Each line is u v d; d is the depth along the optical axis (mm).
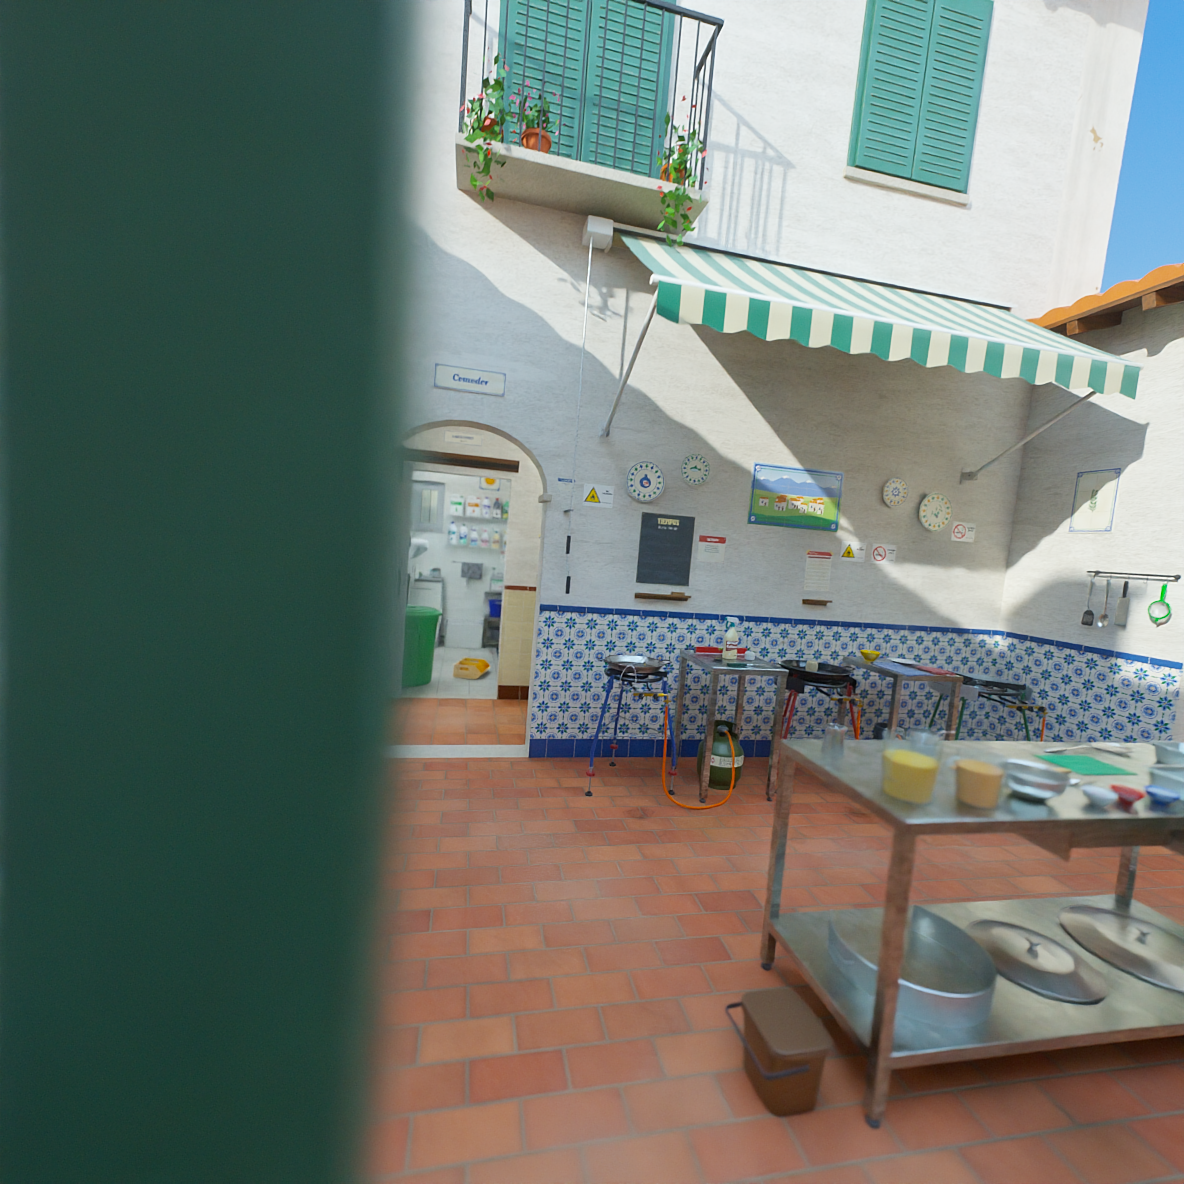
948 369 4474
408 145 167
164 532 168
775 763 3609
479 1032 1784
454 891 2464
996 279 4490
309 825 180
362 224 167
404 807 3169
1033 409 4634
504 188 3559
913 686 4667
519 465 5269
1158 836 1844
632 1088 1644
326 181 165
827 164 4108
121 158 159
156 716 172
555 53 3607
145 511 167
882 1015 1564
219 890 179
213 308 164
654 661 3768
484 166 3184
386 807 192
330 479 172
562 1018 1859
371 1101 206
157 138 159
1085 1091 1775
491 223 3663
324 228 166
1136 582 3862
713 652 3930
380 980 204
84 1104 180
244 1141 186
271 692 175
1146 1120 1702
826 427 4298
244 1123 186
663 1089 1649
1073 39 4433
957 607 4699
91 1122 180
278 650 174
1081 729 4127
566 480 3912
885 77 4093
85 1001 177
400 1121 1506
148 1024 180
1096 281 4687
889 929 1554
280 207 164
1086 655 4123
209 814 176
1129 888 2494
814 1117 1608
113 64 157
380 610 177
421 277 188
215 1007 182
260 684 175
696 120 3881
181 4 158
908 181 4222
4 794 169
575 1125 1529
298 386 169
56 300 160
